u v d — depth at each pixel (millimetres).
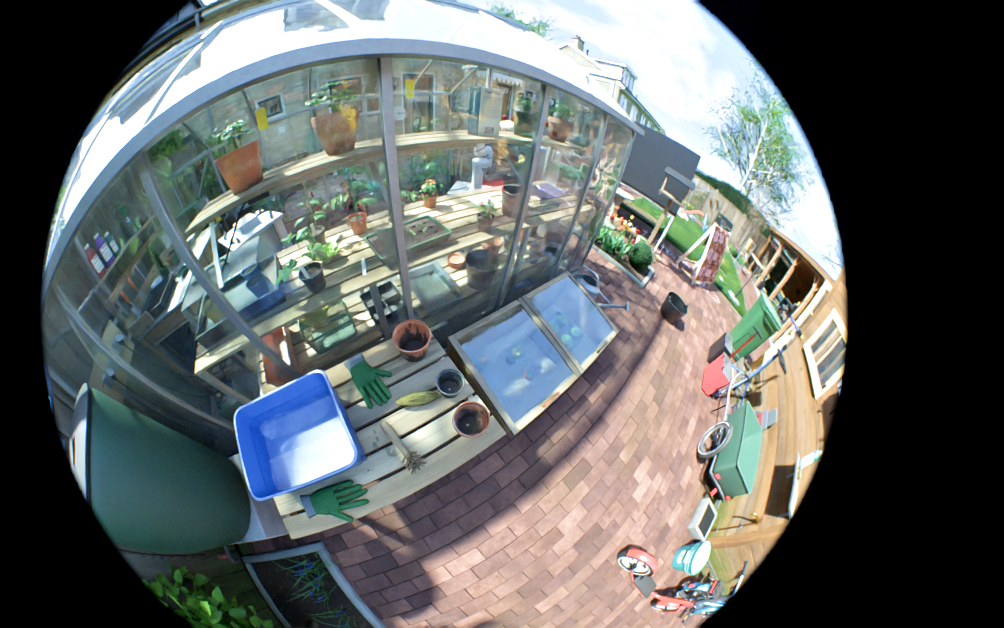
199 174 1580
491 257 1520
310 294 802
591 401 1315
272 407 588
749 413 578
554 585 558
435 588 616
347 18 241
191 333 1076
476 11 656
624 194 2528
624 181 2552
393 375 802
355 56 228
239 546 527
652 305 1904
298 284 838
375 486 558
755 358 1284
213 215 347
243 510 486
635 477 924
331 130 435
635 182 2394
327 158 490
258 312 714
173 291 766
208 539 223
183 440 408
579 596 451
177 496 207
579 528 791
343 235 1059
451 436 672
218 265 451
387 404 733
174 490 209
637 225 3242
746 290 2516
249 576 377
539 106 566
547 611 424
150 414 485
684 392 1250
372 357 844
